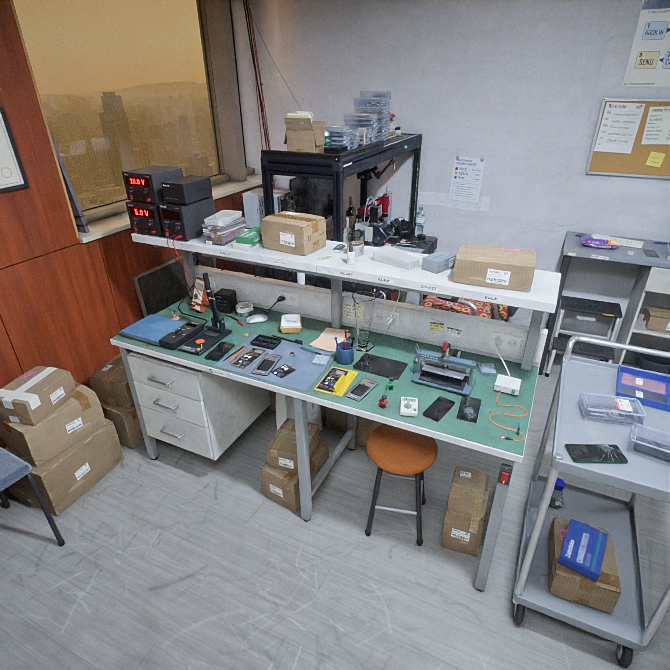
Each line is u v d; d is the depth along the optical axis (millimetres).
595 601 1652
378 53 3196
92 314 2619
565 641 1722
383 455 1911
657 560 2006
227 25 3233
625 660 1601
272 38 3458
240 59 3635
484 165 3221
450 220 3488
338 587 1910
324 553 2046
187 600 1866
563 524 1839
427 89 3165
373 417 1692
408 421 1647
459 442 1576
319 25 3279
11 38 1984
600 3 2601
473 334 2003
